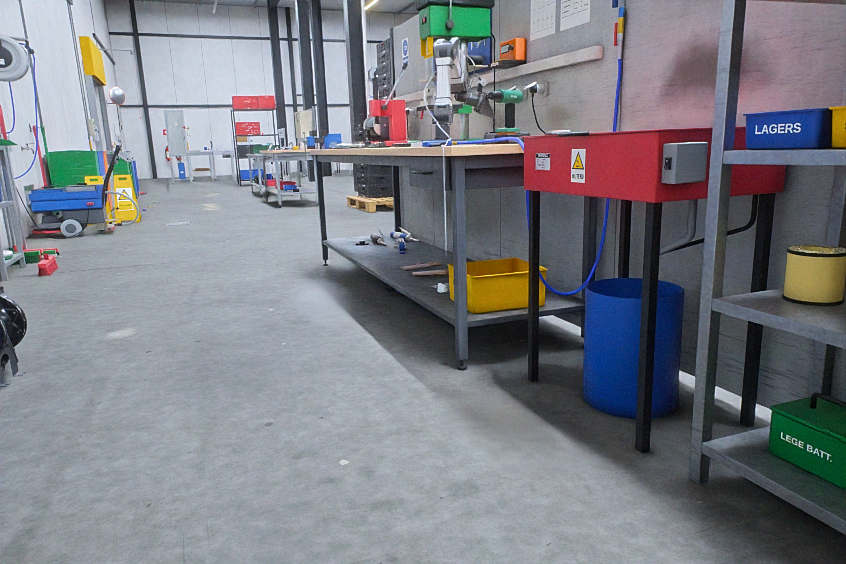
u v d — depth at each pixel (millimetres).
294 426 2026
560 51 2728
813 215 1721
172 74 22076
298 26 16148
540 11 2839
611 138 1727
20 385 2487
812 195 1717
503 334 2916
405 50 4486
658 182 1596
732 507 1512
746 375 1897
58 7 11339
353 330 3062
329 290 3941
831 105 1644
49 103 9348
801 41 1702
